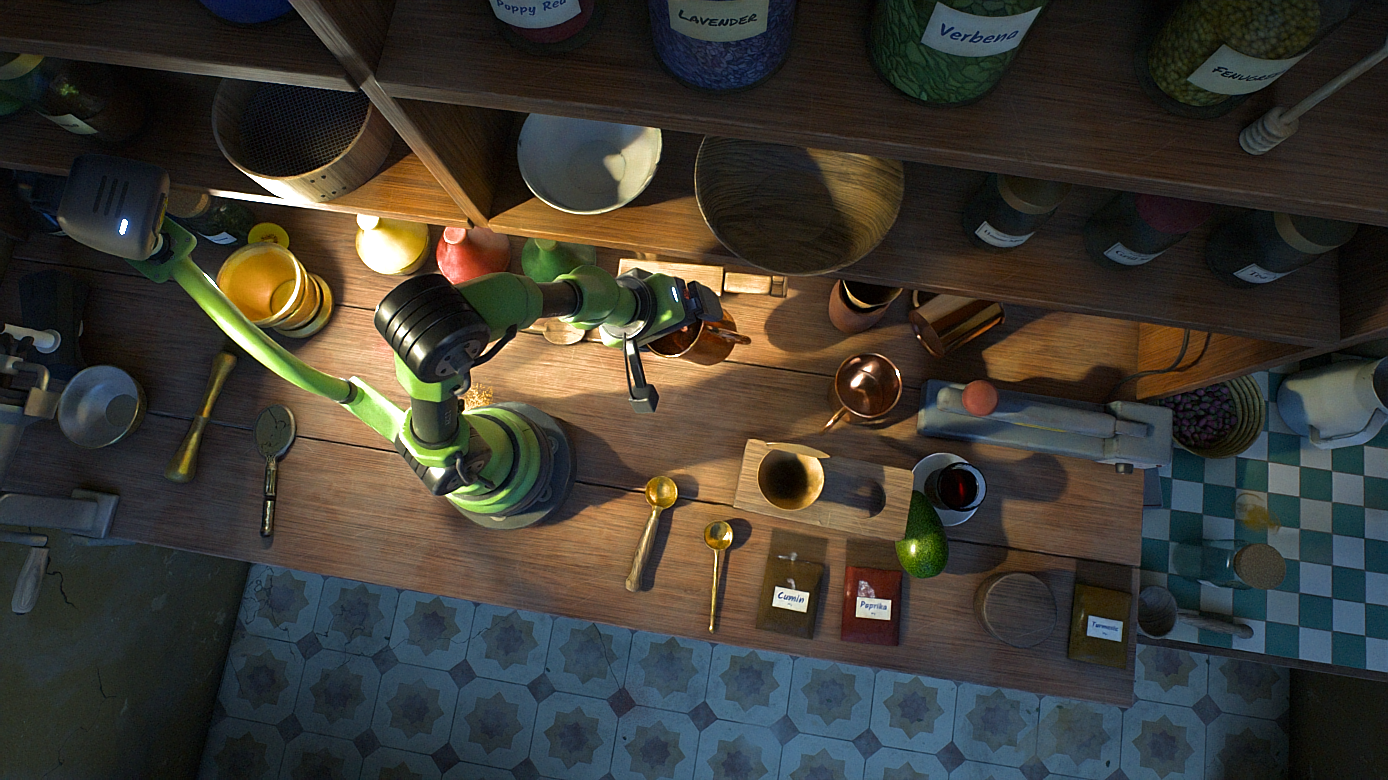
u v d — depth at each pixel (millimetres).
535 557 1022
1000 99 473
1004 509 1015
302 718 1784
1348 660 1091
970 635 984
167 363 1094
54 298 1050
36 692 1297
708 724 1755
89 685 1411
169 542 1041
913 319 1050
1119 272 705
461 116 636
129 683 1512
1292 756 1688
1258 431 1104
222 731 1784
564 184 729
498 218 736
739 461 1040
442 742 1764
